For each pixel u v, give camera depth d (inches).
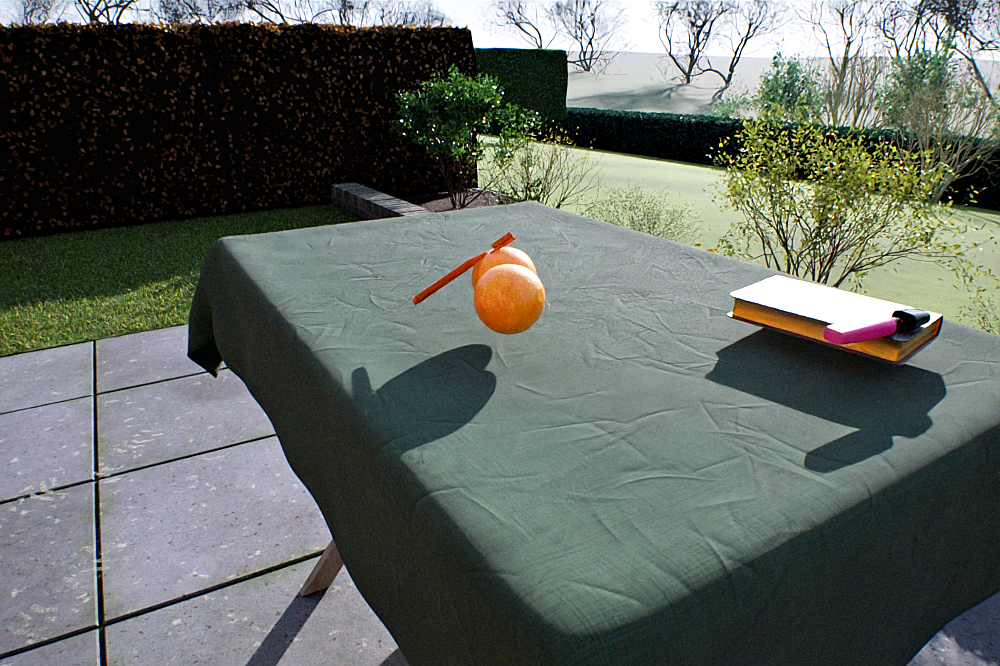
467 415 22.74
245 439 77.12
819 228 97.26
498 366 26.58
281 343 30.97
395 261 41.80
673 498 18.12
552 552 15.93
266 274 38.64
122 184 189.36
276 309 32.96
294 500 65.86
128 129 186.85
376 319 31.80
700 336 29.50
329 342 28.60
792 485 18.36
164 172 193.96
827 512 17.30
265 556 57.98
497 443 20.99
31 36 169.93
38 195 180.28
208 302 48.12
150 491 67.10
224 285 46.32
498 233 49.05
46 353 101.82
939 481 19.52
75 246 169.60
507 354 27.73
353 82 213.49
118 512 63.70
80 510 63.91
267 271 39.30
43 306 122.74
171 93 187.87
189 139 194.69
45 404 85.48
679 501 17.97
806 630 17.55
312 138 213.94
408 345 28.70
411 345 28.70
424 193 239.17
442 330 30.38
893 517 18.37
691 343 28.74
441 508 17.67
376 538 23.06
